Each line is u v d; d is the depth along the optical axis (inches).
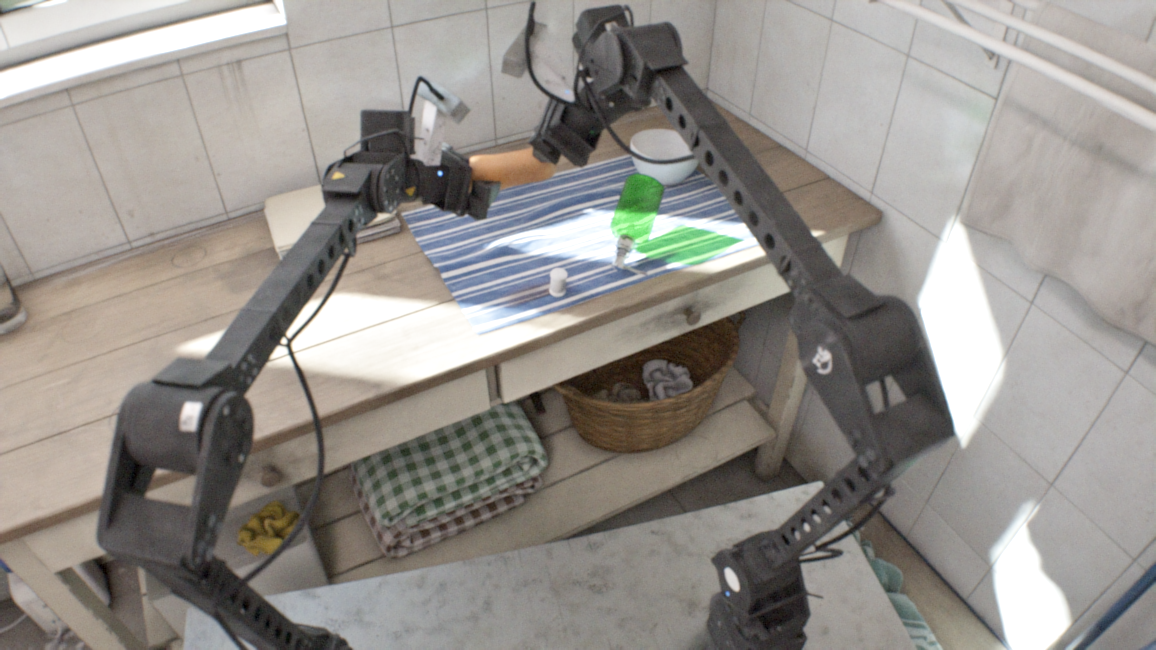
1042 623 54.68
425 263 52.38
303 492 69.37
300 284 26.32
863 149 57.95
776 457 78.12
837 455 73.88
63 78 44.65
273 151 56.21
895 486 67.10
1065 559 51.10
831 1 55.48
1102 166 35.49
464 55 59.32
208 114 51.95
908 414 22.50
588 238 54.48
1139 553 44.95
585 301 49.09
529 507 68.28
